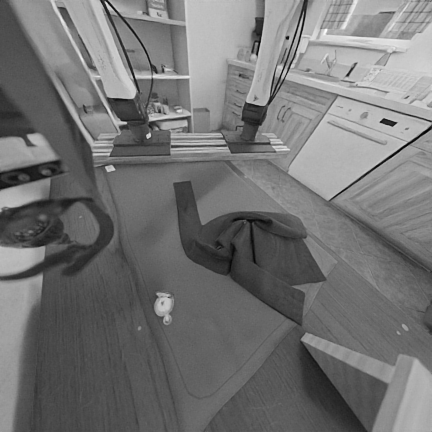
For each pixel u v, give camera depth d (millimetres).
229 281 267
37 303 244
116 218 335
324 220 1323
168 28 1270
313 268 294
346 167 1177
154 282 256
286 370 201
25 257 261
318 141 1268
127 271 265
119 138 468
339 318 245
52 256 97
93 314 222
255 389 187
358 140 1047
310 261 303
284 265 293
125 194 383
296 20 1444
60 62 1113
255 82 369
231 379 190
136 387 180
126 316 224
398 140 893
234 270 266
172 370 191
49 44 1032
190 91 1444
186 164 494
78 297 234
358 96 945
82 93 1296
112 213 343
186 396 179
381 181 1052
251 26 1603
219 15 1397
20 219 73
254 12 1525
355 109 992
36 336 221
